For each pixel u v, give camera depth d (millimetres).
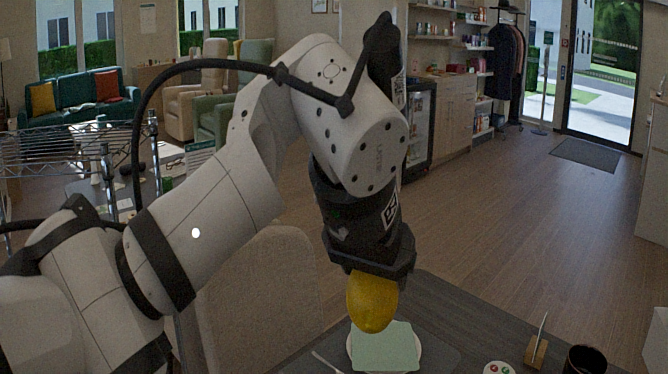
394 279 461
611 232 3282
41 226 246
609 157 5504
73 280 246
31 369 172
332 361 915
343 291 2594
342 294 2565
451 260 2936
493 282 2667
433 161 4810
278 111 352
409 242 459
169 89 5731
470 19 5280
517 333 988
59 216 253
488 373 847
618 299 2377
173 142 5672
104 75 5856
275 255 1260
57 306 223
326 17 7394
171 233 285
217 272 1109
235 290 1161
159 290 286
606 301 2375
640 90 5443
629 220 3501
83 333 241
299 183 4286
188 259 290
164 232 285
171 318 1497
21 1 4868
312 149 360
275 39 8716
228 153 304
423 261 2926
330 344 966
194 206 292
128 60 6519
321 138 311
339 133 290
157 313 299
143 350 267
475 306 1101
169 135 6028
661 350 1615
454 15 5254
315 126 316
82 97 5707
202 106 4914
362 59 287
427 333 1000
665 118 2811
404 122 297
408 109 3963
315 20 7636
